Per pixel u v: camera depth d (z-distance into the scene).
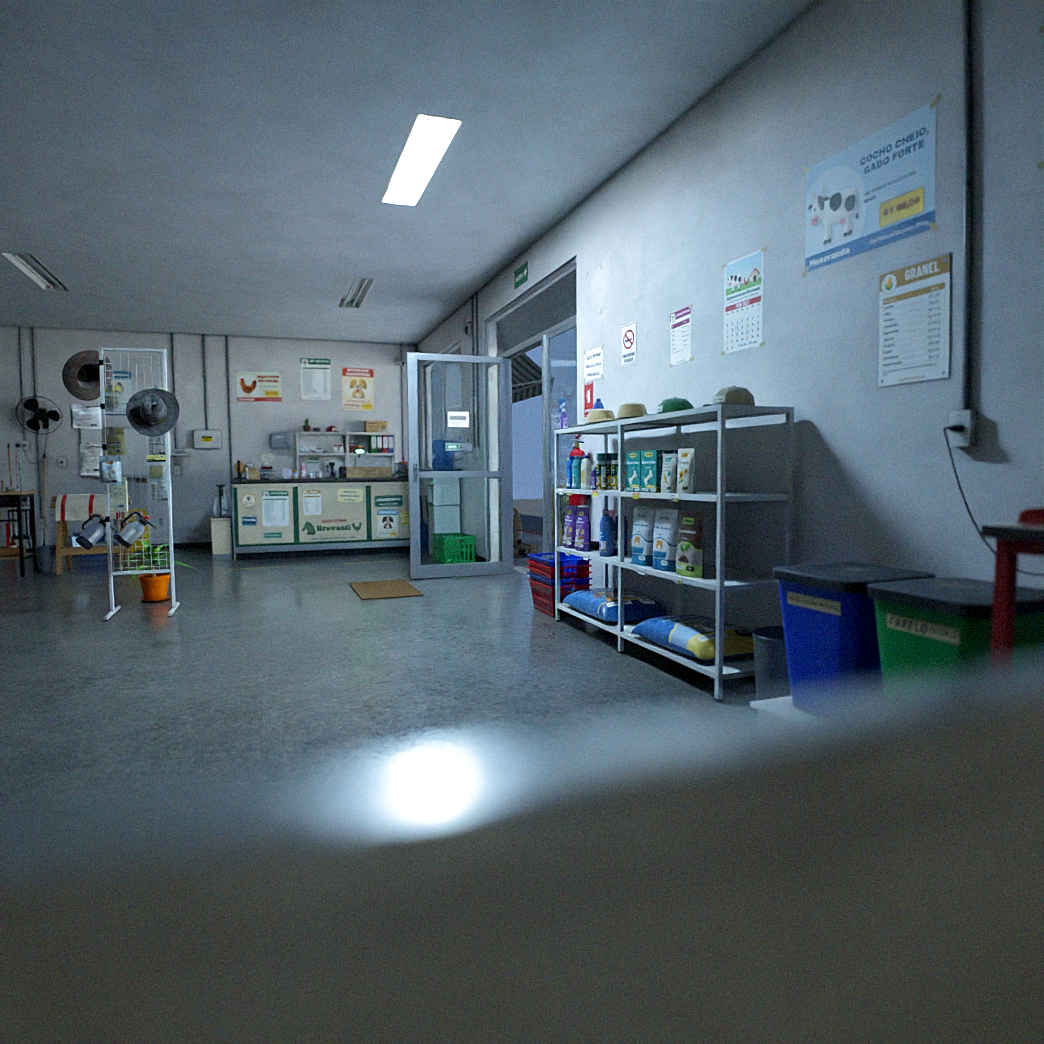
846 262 2.761
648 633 3.507
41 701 3.010
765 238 3.208
